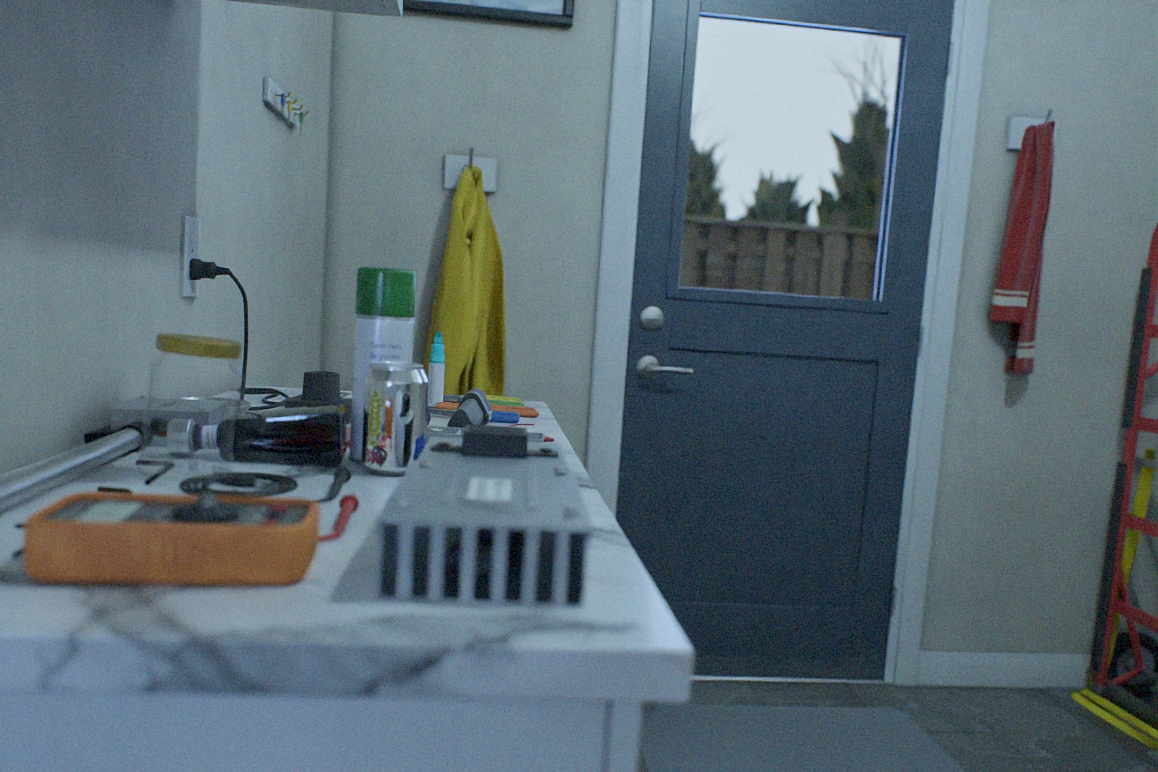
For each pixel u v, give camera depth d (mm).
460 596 569
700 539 2662
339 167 2430
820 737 2355
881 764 2232
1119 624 2823
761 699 2583
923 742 2367
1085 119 2636
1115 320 2713
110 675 482
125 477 852
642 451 2603
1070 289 2687
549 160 2487
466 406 1262
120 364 1090
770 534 2683
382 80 2418
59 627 487
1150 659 2776
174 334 858
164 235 1215
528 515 594
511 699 508
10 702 488
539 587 605
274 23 1750
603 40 2468
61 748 493
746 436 2643
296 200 2042
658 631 541
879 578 2723
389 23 2404
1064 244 2670
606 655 510
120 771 498
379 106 2424
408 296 989
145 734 497
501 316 2403
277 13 1769
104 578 555
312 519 604
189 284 1313
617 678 512
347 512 735
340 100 2412
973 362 2680
